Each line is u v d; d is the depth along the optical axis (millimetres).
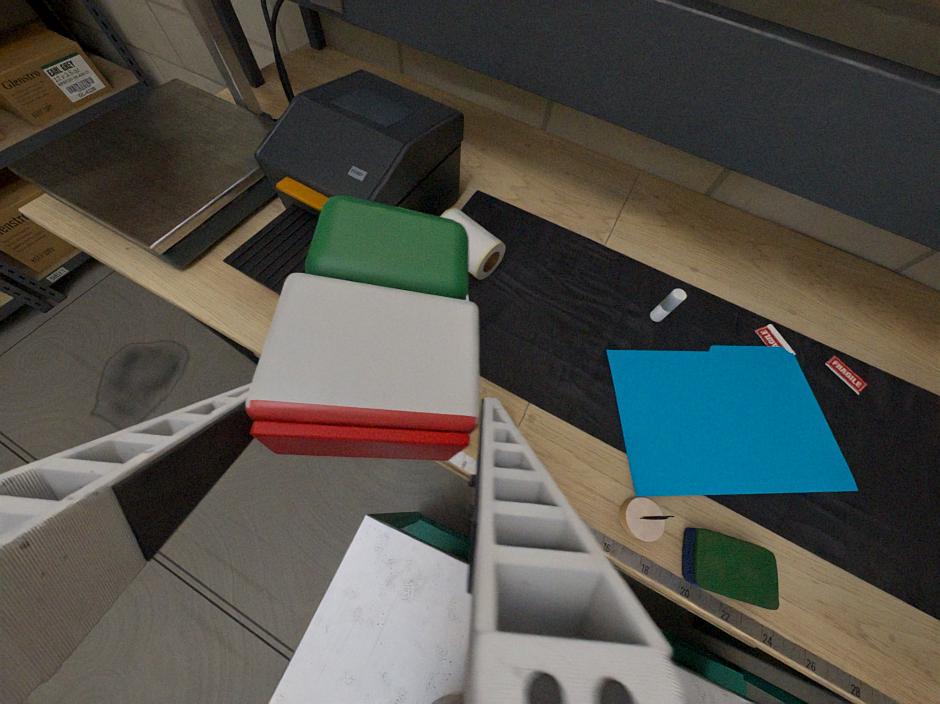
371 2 531
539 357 533
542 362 529
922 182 395
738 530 445
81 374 1337
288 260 475
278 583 1095
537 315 567
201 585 1076
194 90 649
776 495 467
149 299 1506
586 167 754
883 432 523
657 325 578
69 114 1247
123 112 605
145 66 1381
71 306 1461
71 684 952
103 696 947
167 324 1460
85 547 59
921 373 580
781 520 453
